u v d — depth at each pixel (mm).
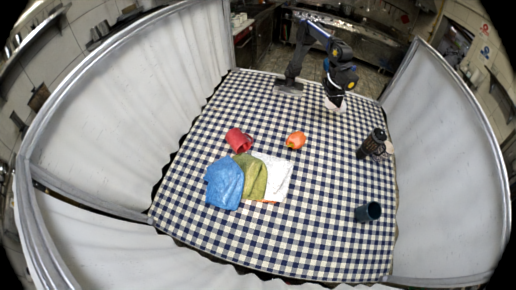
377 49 2051
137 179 532
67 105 199
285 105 883
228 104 893
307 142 753
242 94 936
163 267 262
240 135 683
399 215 512
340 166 683
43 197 117
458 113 258
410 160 552
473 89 537
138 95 438
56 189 169
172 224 560
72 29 342
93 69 244
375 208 502
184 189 640
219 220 576
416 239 353
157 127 571
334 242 514
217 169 653
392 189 605
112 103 343
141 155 534
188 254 433
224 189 601
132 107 439
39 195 107
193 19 549
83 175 283
